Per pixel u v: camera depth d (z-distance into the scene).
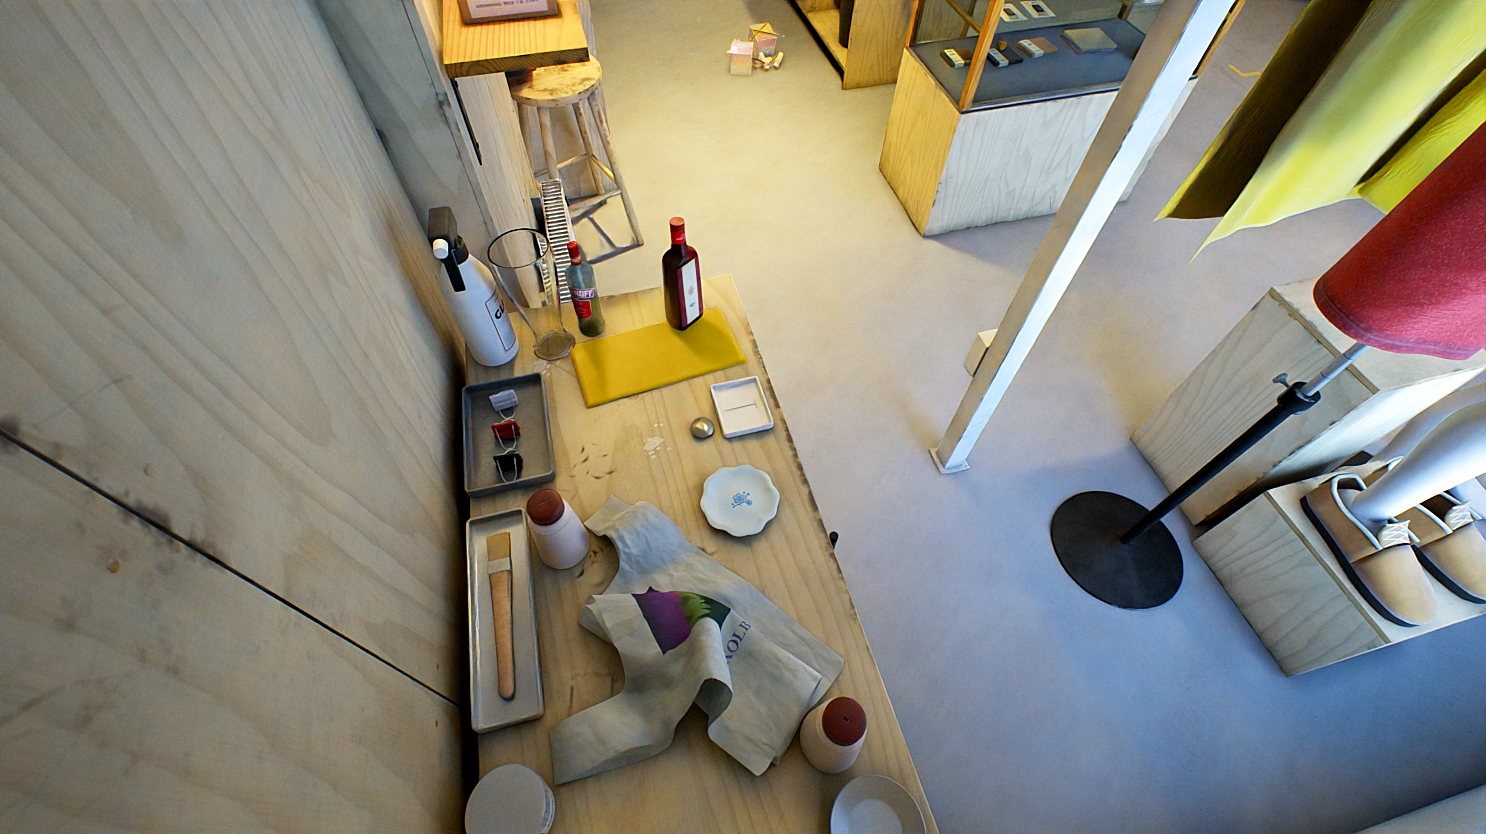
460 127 0.858
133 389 0.328
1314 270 2.373
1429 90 1.086
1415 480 1.248
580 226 2.483
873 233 2.473
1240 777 1.432
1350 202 2.603
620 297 1.012
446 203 0.929
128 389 0.325
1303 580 1.464
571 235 1.716
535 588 0.744
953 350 2.138
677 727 0.661
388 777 0.507
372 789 0.479
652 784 0.632
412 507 0.678
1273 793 1.415
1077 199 1.148
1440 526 1.357
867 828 0.609
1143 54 0.959
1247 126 1.118
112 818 0.268
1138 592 1.656
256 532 0.405
